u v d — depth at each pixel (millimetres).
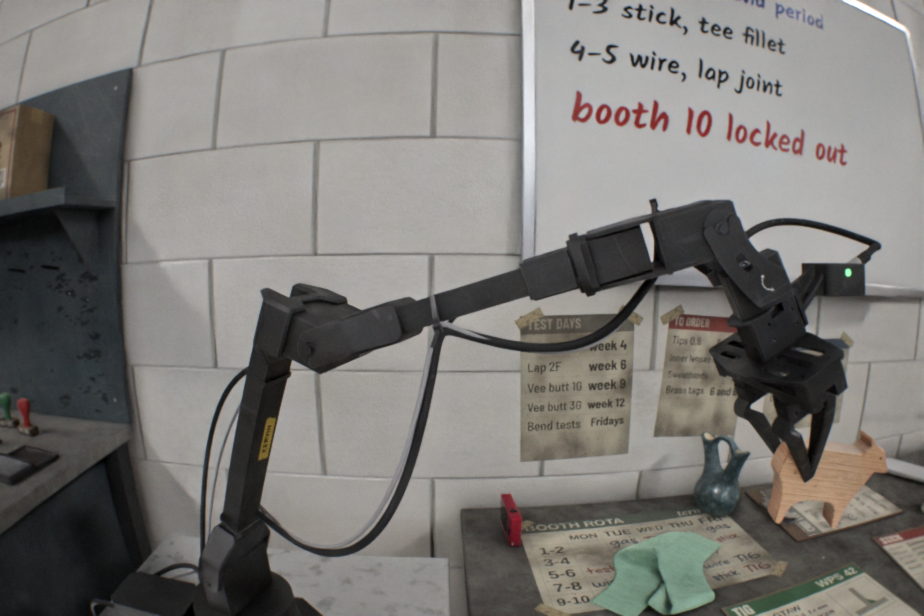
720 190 915
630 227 352
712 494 877
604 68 870
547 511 959
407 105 876
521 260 918
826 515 368
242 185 880
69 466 684
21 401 753
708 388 982
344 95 867
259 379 437
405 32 854
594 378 965
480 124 889
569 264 357
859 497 862
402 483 380
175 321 910
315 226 904
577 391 967
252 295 912
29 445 721
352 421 957
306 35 843
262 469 491
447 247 918
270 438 484
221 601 473
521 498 997
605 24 856
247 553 516
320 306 438
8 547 522
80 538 739
